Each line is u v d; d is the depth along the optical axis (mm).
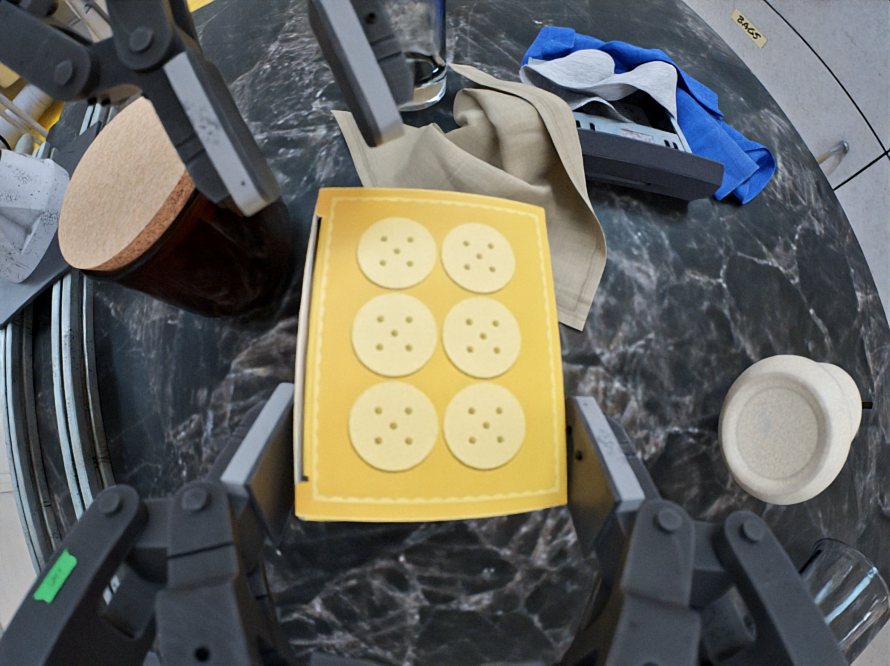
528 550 193
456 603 187
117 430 211
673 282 222
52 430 210
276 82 268
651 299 220
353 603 188
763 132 251
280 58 276
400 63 64
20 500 169
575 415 87
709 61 271
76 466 175
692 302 219
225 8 310
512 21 277
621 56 227
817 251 226
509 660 177
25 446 189
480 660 178
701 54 273
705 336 214
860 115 254
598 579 63
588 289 220
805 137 377
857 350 207
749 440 137
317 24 57
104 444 205
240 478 61
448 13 282
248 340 221
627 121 206
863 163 286
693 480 196
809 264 223
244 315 225
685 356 212
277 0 304
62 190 209
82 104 297
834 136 319
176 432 210
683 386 208
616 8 287
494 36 272
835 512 180
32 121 801
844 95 265
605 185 237
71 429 181
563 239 228
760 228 230
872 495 178
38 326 231
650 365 212
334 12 52
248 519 61
